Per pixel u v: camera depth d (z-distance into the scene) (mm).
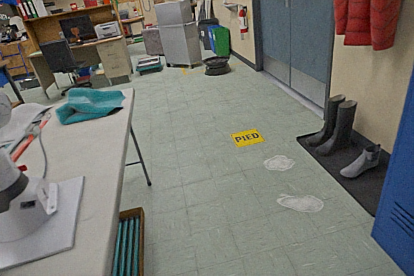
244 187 1797
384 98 1648
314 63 2517
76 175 901
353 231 1366
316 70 2511
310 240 1363
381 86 1650
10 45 5947
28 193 676
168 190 1896
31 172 966
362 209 1477
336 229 1394
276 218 1525
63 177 903
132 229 1585
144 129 2822
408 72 1436
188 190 1862
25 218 668
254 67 3975
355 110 1823
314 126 2334
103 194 788
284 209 1573
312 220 1470
